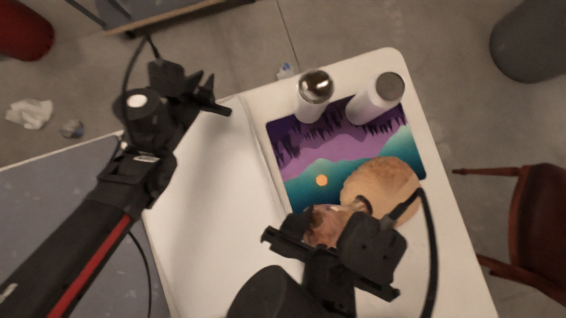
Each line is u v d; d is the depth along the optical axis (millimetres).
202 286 510
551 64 1115
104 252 263
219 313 504
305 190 543
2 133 1298
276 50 1331
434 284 114
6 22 1108
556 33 1011
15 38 1167
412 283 533
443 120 1307
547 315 1241
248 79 1320
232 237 516
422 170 547
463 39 1337
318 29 1339
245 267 510
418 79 1321
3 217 537
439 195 546
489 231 1268
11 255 532
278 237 261
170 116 385
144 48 1330
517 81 1316
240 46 1332
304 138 551
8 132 1299
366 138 551
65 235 244
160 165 343
